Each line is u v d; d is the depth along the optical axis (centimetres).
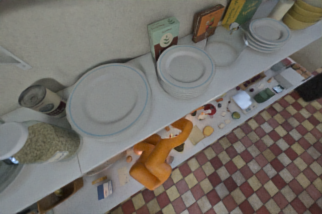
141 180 61.6
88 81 40.7
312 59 217.5
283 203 156.7
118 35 42.4
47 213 96.1
